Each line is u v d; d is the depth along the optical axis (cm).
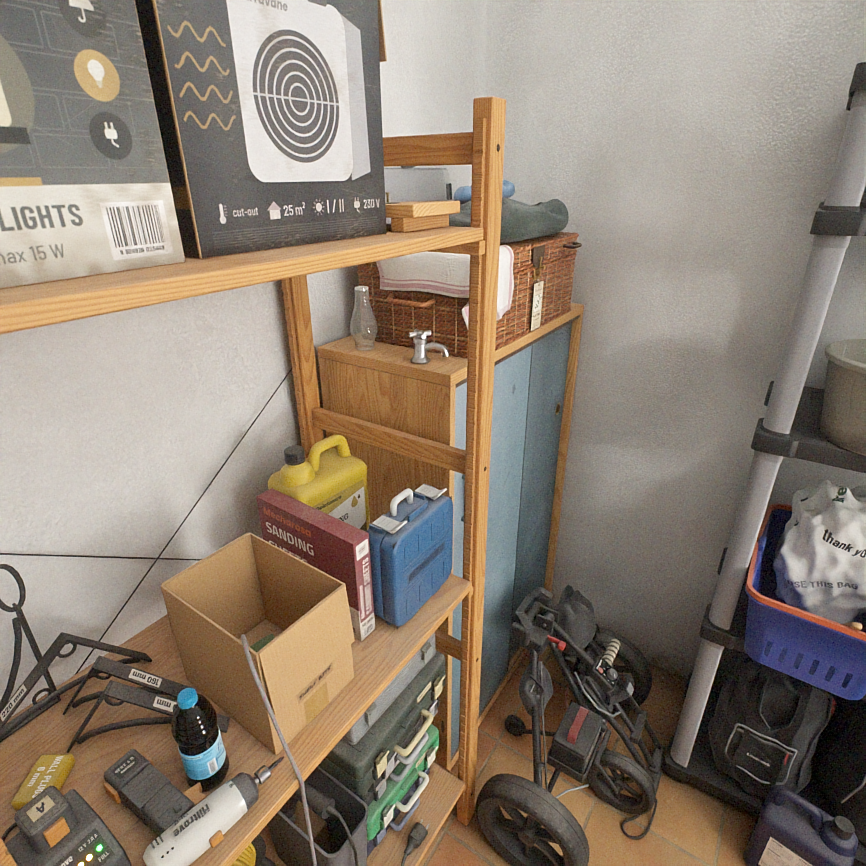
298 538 100.7
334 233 68.5
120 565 103.2
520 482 161.0
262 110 56.3
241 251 58.2
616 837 151.4
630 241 156.6
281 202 60.9
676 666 199.3
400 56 133.3
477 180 82.7
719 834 152.0
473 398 97.8
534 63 154.2
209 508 117.2
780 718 141.7
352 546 91.1
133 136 46.4
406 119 140.4
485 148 81.1
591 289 167.9
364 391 126.2
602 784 159.8
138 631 109.8
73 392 88.9
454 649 130.3
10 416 82.3
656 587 192.3
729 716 150.6
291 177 61.2
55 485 90.0
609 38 141.8
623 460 182.4
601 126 150.4
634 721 183.6
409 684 121.5
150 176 48.3
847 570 125.4
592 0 140.9
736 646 137.5
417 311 123.6
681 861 145.9
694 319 154.5
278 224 61.3
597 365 175.3
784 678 144.9
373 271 126.0
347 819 120.7
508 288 121.6
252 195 57.7
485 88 164.1
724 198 140.4
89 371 90.2
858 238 128.2
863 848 142.1
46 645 95.1
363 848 115.6
